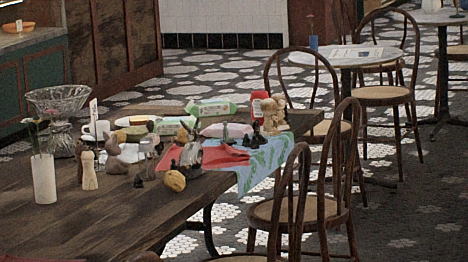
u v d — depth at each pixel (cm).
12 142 821.6
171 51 1158.6
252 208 484.2
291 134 473.9
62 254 346.2
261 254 429.2
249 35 1141.2
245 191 430.7
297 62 631.9
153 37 1033.2
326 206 481.5
